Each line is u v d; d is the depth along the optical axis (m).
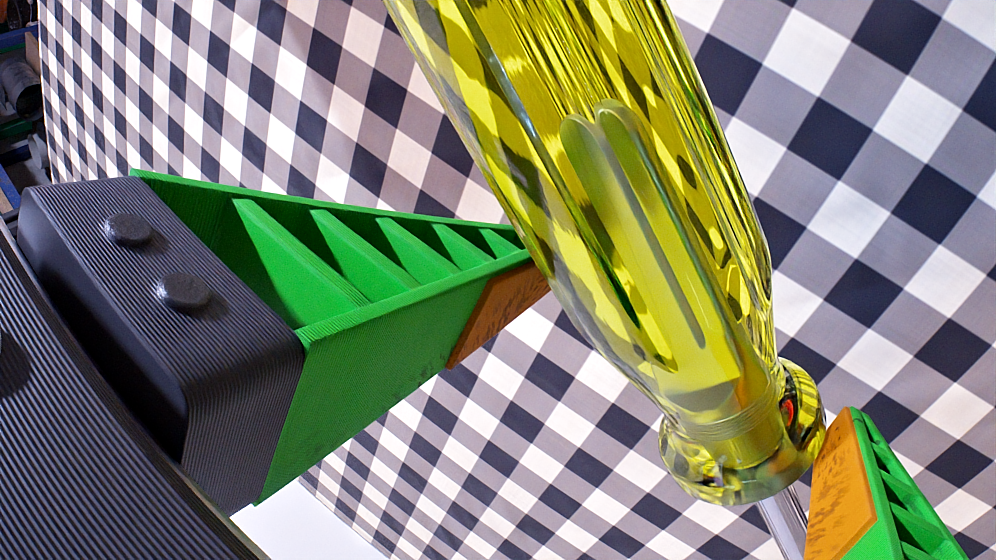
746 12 0.202
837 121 0.199
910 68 0.182
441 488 0.381
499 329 0.094
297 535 0.452
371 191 0.313
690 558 0.298
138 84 0.405
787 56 0.200
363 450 0.412
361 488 0.437
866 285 0.211
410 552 0.442
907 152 0.191
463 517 0.383
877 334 0.214
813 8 0.191
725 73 0.212
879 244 0.204
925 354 0.207
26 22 1.842
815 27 0.193
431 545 0.420
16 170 1.690
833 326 0.221
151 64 0.387
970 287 0.192
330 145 0.317
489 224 0.097
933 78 0.180
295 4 0.298
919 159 0.189
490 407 0.326
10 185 1.120
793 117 0.206
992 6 0.164
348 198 0.324
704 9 0.208
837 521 0.070
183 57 0.363
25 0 1.853
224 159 0.373
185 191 0.058
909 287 0.203
